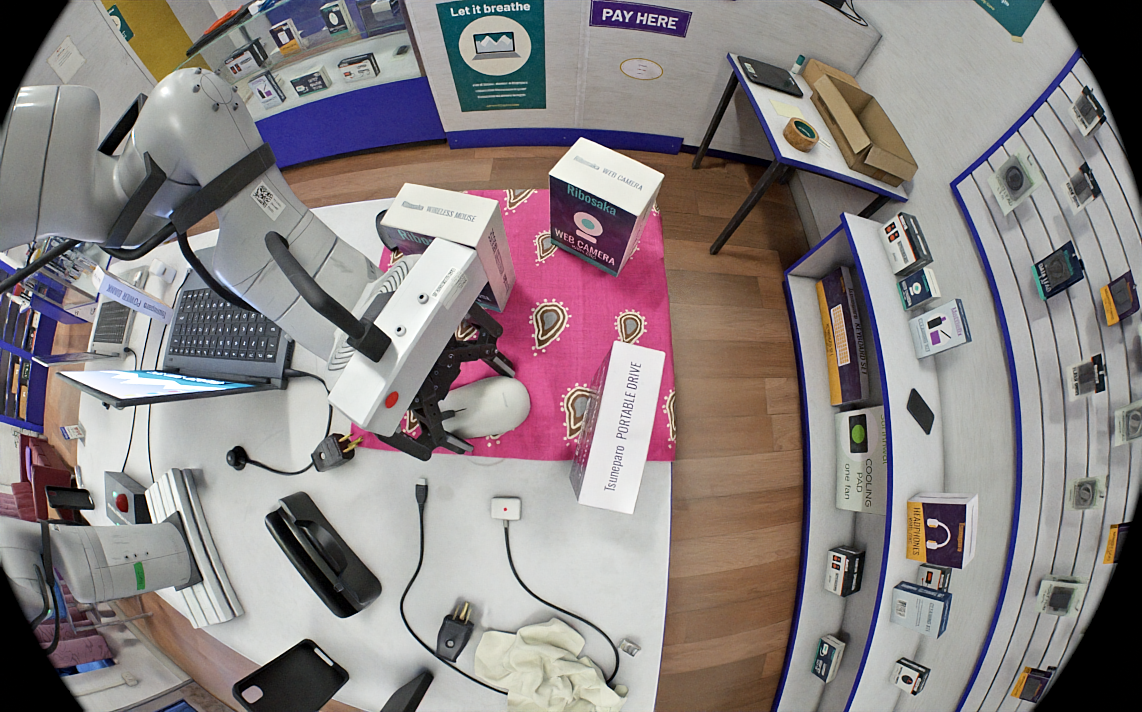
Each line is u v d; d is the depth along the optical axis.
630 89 1.133
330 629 0.275
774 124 0.762
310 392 0.354
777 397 1.157
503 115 1.279
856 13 0.607
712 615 0.943
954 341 0.543
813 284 1.192
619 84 1.114
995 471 0.399
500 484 0.333
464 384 0.359
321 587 0.260
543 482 0.334
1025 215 0.289
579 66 1.043
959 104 0.402
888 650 0.450
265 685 0.161
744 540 1.018
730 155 1.437
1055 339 0.237
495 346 0.317
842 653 0.691
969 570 0.380
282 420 0.343
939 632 0.304
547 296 0.386
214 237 0.420
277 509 0.296
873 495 0.786
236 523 0.302
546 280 0.391
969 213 0.488
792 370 1.186
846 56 0.739
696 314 1.240
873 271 0.754
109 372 0.214
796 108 0.797
